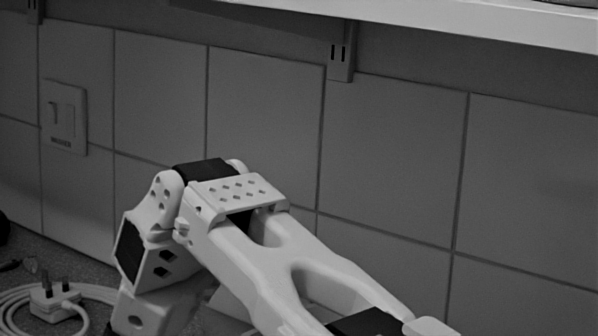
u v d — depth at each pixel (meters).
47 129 1.026
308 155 0.816
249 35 0.840
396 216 0.772
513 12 0.404
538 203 0.694
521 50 0.687
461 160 0.729
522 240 0.707
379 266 0.791
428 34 0.731
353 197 0.795
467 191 0.728
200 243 0.411
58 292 0.872
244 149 0.860
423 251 0.762
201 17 0.872
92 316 0.883
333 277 0.401
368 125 0.773
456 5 0.420
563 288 0.693
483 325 0.740
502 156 0.705
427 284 0.765
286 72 0.815
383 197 0.776
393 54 0.753
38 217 1.084
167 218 0.431
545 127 0.680
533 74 0.685
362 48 0.770
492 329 0.736
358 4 0.451
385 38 0.755
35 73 1.038
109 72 0.958
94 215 1.015
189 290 0.471
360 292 0.396
